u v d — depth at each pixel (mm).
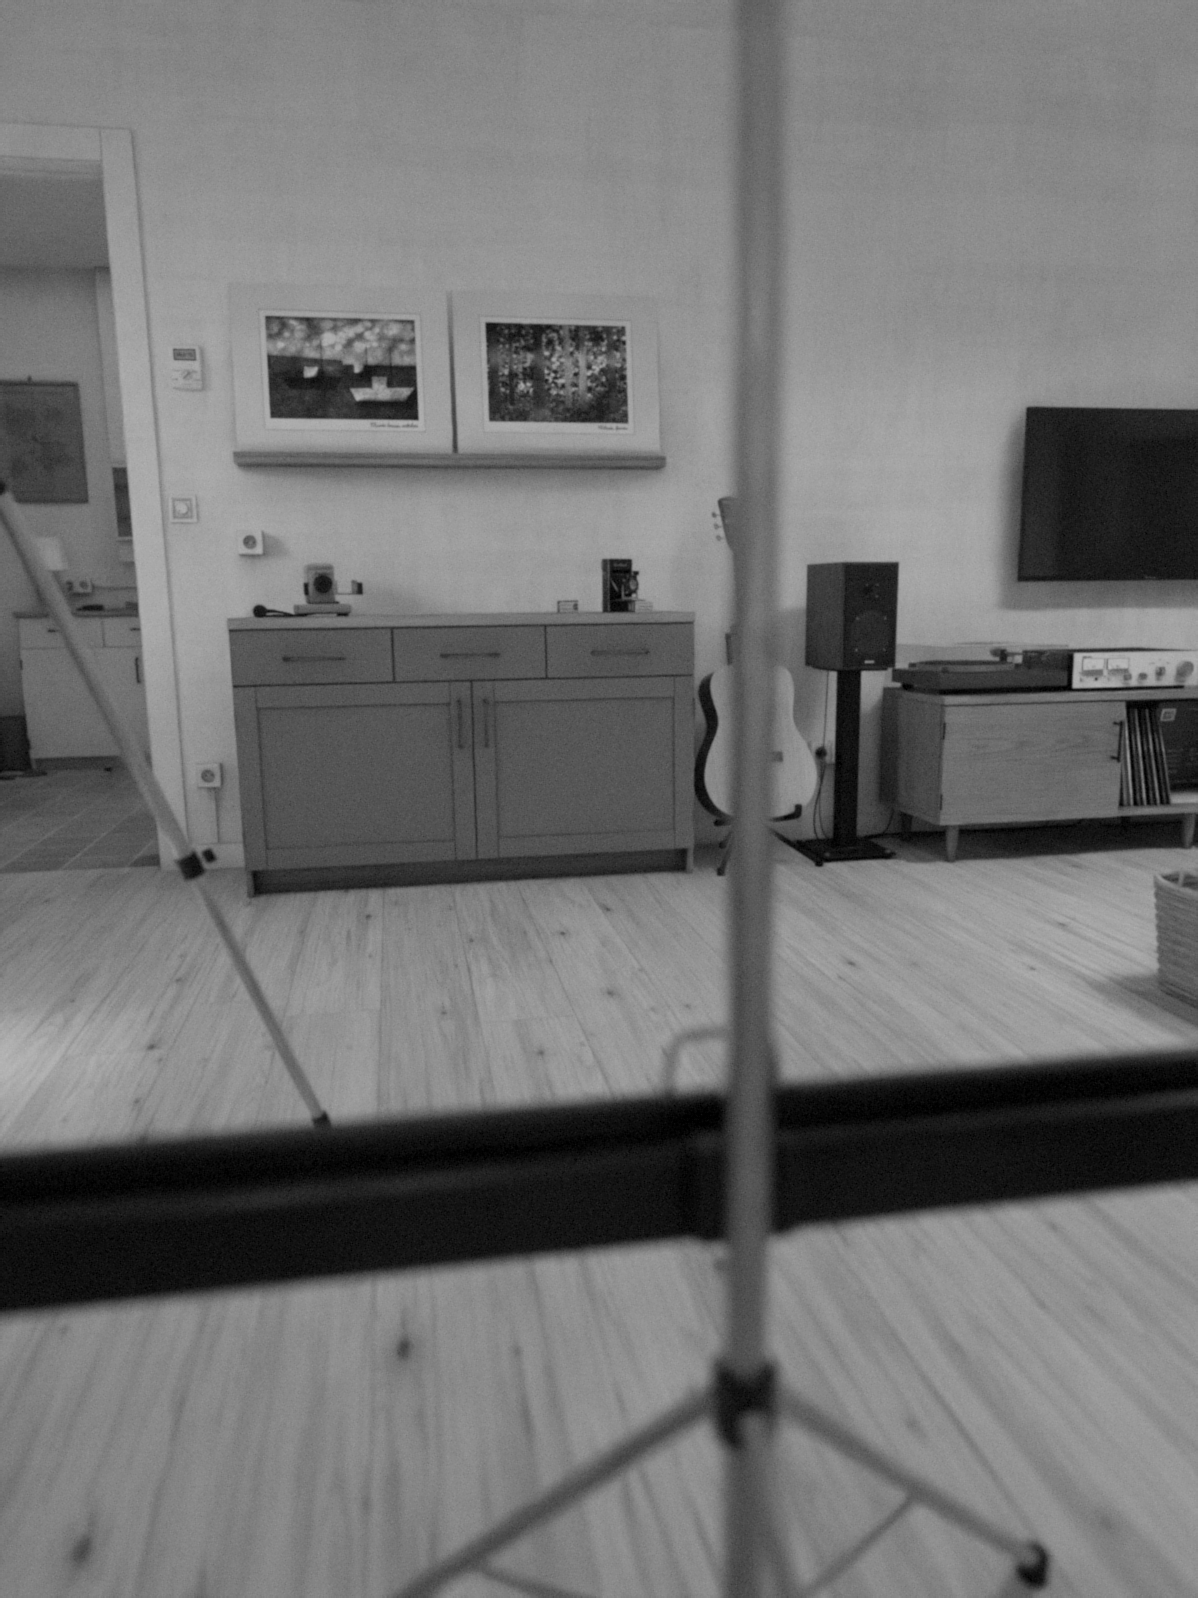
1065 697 3451
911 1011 2275
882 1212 688
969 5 3310
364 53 3275
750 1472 637
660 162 3469
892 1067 2005
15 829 4277
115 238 3235
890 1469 774
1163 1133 714
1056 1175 705
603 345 3515
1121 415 3770
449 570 3570
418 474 3504
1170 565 3896
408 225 3375
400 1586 958
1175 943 2307
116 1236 606
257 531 3411
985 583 3893
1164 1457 1091
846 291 3637
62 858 3770
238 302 3323
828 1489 1057
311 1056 2087
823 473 3727
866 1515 1026
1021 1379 1202
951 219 3656
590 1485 709
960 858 3603
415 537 3535
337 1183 628
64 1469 1093
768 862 601
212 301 3318
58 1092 1946
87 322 5807
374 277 3384
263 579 3477
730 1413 653
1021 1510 1029
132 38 3167
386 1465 1093
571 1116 664
